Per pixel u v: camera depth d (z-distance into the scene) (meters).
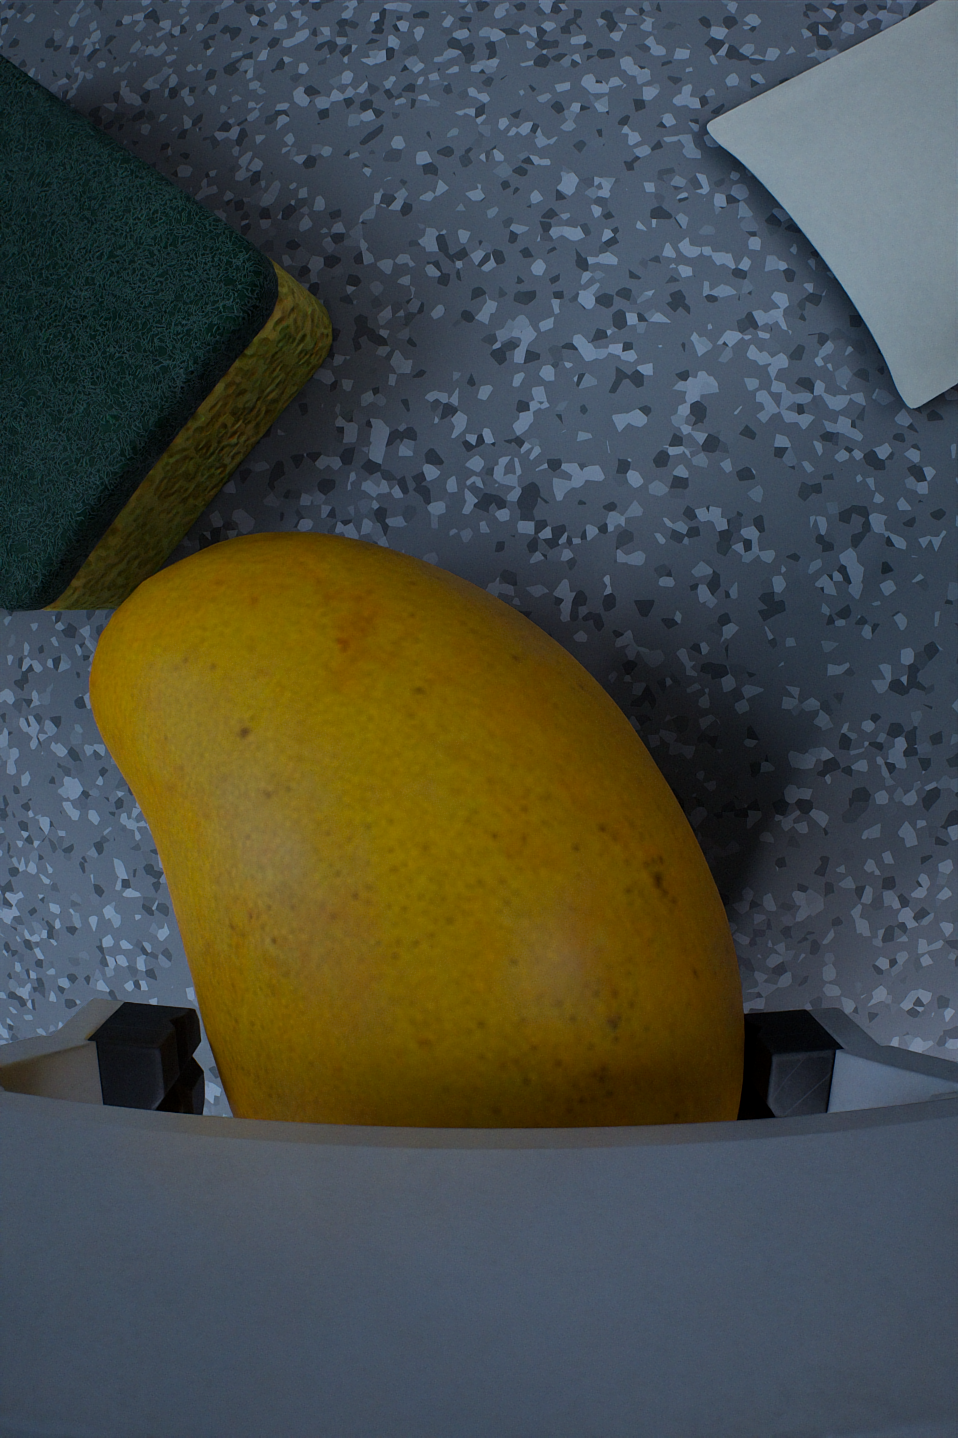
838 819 0.140
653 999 0.095
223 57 0.142
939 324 0.123
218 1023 0.103
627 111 0.132
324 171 0.142
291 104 0.141
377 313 0.143
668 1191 0.060
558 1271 0.051
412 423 0.144
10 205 0.119
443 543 0.146
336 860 0.094
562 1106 0.090
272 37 0.140
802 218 0.125
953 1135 0.064
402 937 0.091
